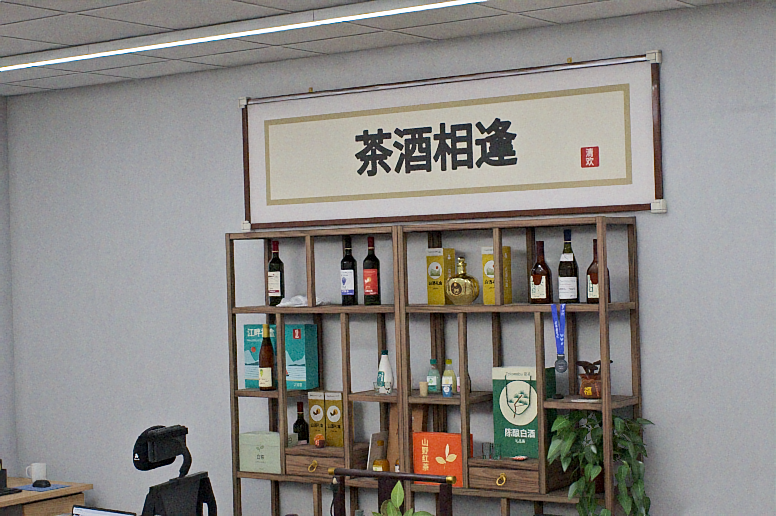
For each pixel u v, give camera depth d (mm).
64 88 7777
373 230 6288
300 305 6591
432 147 6460
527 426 6020
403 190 6551
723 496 5737
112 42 6163
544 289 5958
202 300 7259
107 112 7612
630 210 5912
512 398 6057
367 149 6659
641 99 5892
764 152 5623
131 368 7541
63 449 7834
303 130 6866
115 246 7593
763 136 5625
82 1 5265
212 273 7219
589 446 5737
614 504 5695
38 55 6419
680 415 5834
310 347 6717
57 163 7829
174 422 7377
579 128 6051
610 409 5684
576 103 6057
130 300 7538
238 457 6755
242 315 7114
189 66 7065
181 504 6668
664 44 5850
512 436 6058
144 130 7465
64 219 7805
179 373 7353
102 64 6906
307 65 6868
